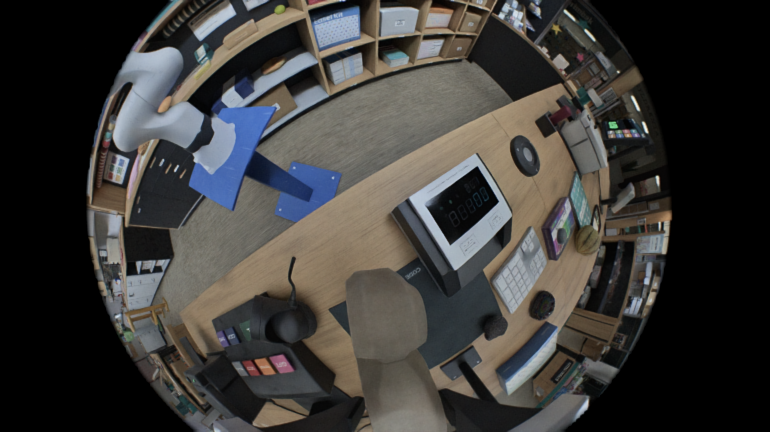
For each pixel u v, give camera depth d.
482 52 1.132
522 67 0.859
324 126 1.252
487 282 0.229
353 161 1.213
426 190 0.168
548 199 0.261
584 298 0.506
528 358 0.159
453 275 0.171
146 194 0.369
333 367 0.198
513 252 0.234
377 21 0.659
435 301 0.223
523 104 0.302
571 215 0.230
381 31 0.778
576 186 0.261
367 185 0.248
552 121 0.242
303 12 0.398
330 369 0.197
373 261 0.232
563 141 0.297
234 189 0.341
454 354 0.206
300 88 1.184
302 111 1.220
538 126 0.288
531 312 0.209
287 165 1.193
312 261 0.229
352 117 1.272
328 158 1.211
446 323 0.217
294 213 1.129
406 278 0.227
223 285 0.209
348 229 0.238
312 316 0.195
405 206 0.175
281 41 0.696
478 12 0.703
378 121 1.273
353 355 0.205
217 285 0.207
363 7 0.594
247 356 0.153
